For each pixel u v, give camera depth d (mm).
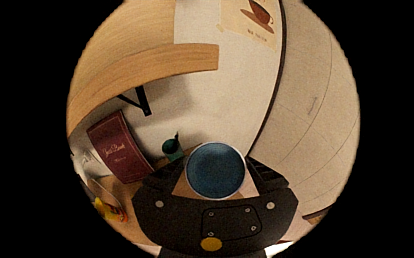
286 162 606
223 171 176
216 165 184
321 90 248
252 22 195
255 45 273
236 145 688
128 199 141
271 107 644
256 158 970
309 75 293
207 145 134
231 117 444
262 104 568
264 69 385
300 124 452
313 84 290
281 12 158
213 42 203
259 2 116
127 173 188
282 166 650
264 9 150
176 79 217
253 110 535
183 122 307
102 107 114
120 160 169
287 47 333
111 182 153
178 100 254
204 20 147
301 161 461
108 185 130
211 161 186
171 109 257
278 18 201
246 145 847
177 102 256
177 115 279
